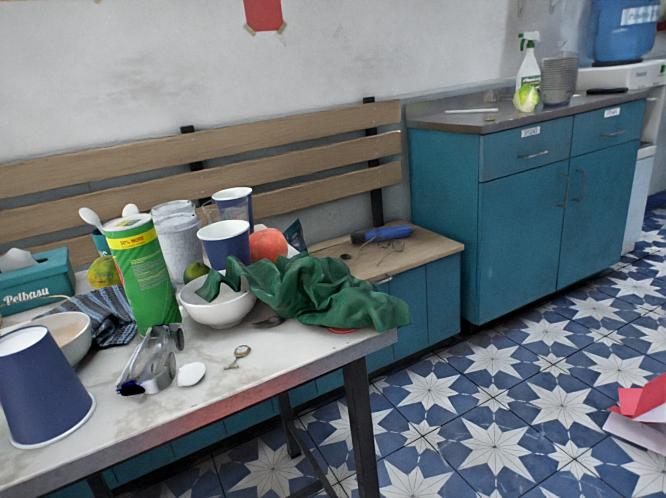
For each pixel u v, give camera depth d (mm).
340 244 1690
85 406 508
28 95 1178
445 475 1215
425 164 1723
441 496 1159
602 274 2134
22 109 1182
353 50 1567
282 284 605
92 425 496
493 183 1504
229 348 608
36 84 1179
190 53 1328
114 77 1256
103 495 1068
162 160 1332
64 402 483
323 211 1711
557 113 1540
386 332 604
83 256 1313
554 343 1690
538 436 1299
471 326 1795
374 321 581
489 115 1587
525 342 1716
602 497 1106
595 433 1286
